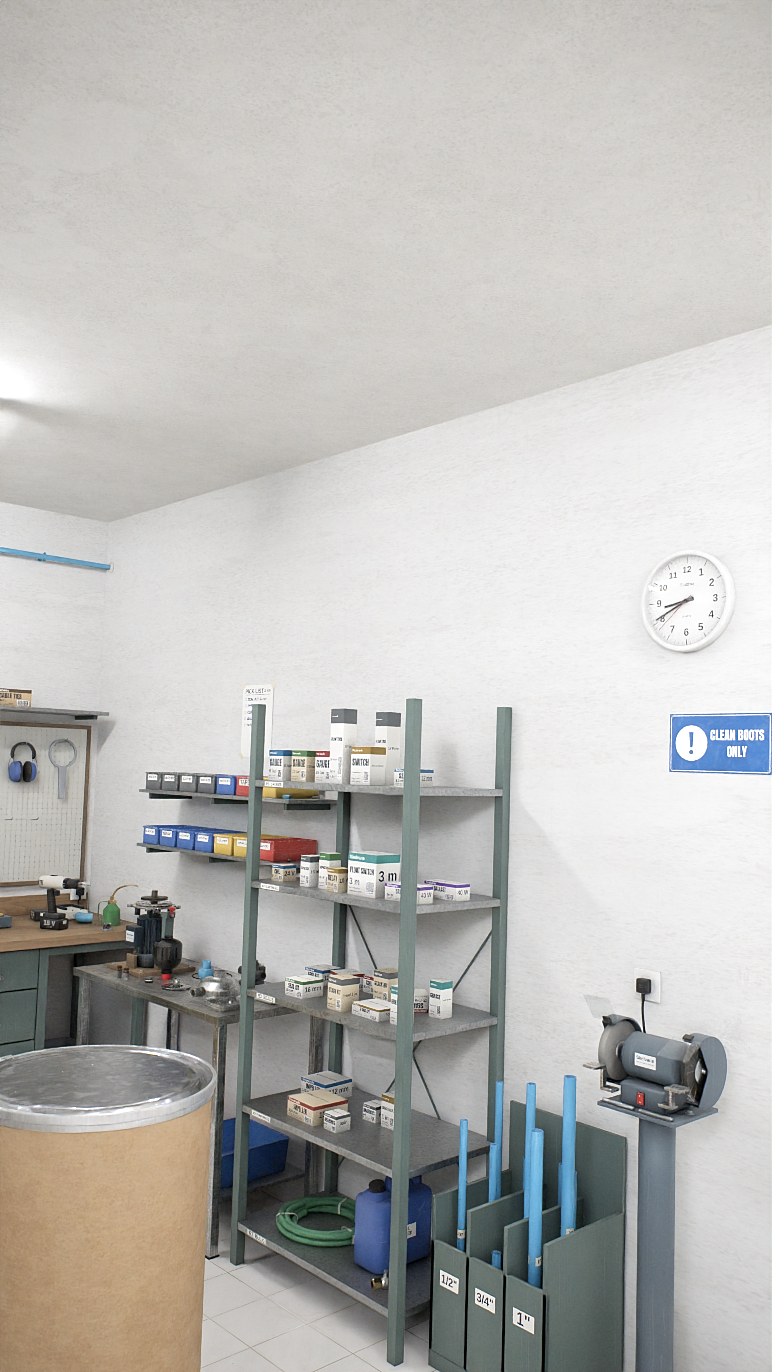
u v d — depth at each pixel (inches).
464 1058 135.86
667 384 120.83
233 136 81.33
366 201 90.09
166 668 195.84
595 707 124.90
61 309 113.85
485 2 66.27
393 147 82.11
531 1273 111.00
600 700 124.45
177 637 193.82
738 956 109.54
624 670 122.30
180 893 186.97
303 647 166.38
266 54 71.79
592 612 126.20
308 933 160.44
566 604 129.13
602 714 124.10
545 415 133.71
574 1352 109.51
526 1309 108.55
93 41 71.04
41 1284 88.38
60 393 140.24
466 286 105.37
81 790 209.64
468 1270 114.53
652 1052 104.13
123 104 77.79
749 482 112.48
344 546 160.81
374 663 153.92
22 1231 88.98
